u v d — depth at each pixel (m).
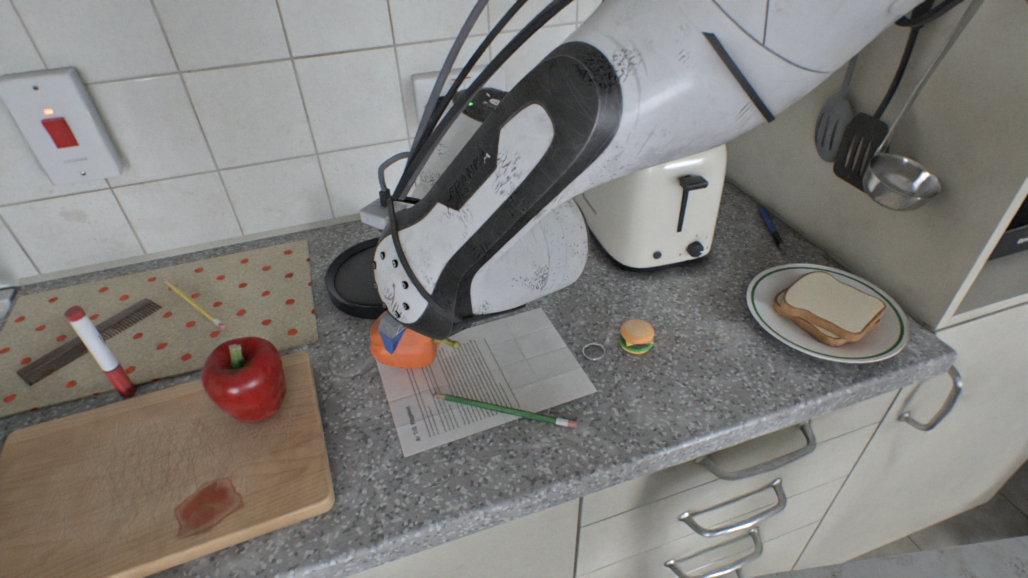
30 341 0.779
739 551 1.002
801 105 0.876
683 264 0.866
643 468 0.628
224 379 0.581
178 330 0.788
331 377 0.719
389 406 0.680
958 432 1.009
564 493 0.603
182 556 0.533
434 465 0.616
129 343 0.771
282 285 0.860
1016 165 0.615
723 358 0.726
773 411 0.660
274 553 0.545
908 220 0.750
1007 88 0.607
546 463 0.614
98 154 0.789
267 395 0.609
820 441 0.835
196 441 0.627
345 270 0.866
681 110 0.275
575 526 0.740
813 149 0.873
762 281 0.820
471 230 0.347
